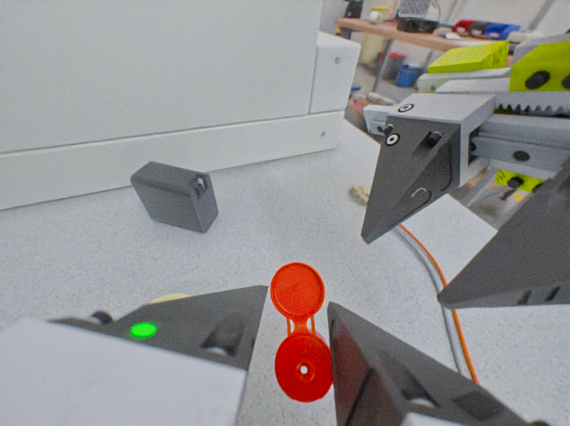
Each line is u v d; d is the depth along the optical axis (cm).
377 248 21.7
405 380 5.5
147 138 23.4
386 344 6.9
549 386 14.5
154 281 18.3
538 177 10.3
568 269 5.9
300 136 30.6
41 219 22.3
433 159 9.9
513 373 14.9
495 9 259.1
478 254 7.4
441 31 159.9
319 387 8.1
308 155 33.2
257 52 21.8
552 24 223.8
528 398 14.0
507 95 9.3
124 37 17.6
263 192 26.8
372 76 395.3
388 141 12.0
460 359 15.3
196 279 18.6
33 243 20.3
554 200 6.6
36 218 22.3
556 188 6.6
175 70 20.3
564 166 6.7
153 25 17.8
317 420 12.8
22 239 20.5
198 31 19.1
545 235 6.4
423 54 345.3
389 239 22.5
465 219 25.1
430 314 17.4
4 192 21.7
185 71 20.6
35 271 18.4
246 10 19.3
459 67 12.0
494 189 145.5
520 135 9.3
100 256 19.7
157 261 19.6
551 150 8.3
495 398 5.2
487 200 165.3
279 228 22.9
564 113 8.3
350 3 214.4
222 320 6.0
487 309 17.9
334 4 222.8
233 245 21.1
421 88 13.9
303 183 28.4
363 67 439.5
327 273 19.5
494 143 9.7
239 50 21.1
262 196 26.2
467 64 11.6
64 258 19.4
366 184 28.8
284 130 29.0
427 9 151.6
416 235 23.1
